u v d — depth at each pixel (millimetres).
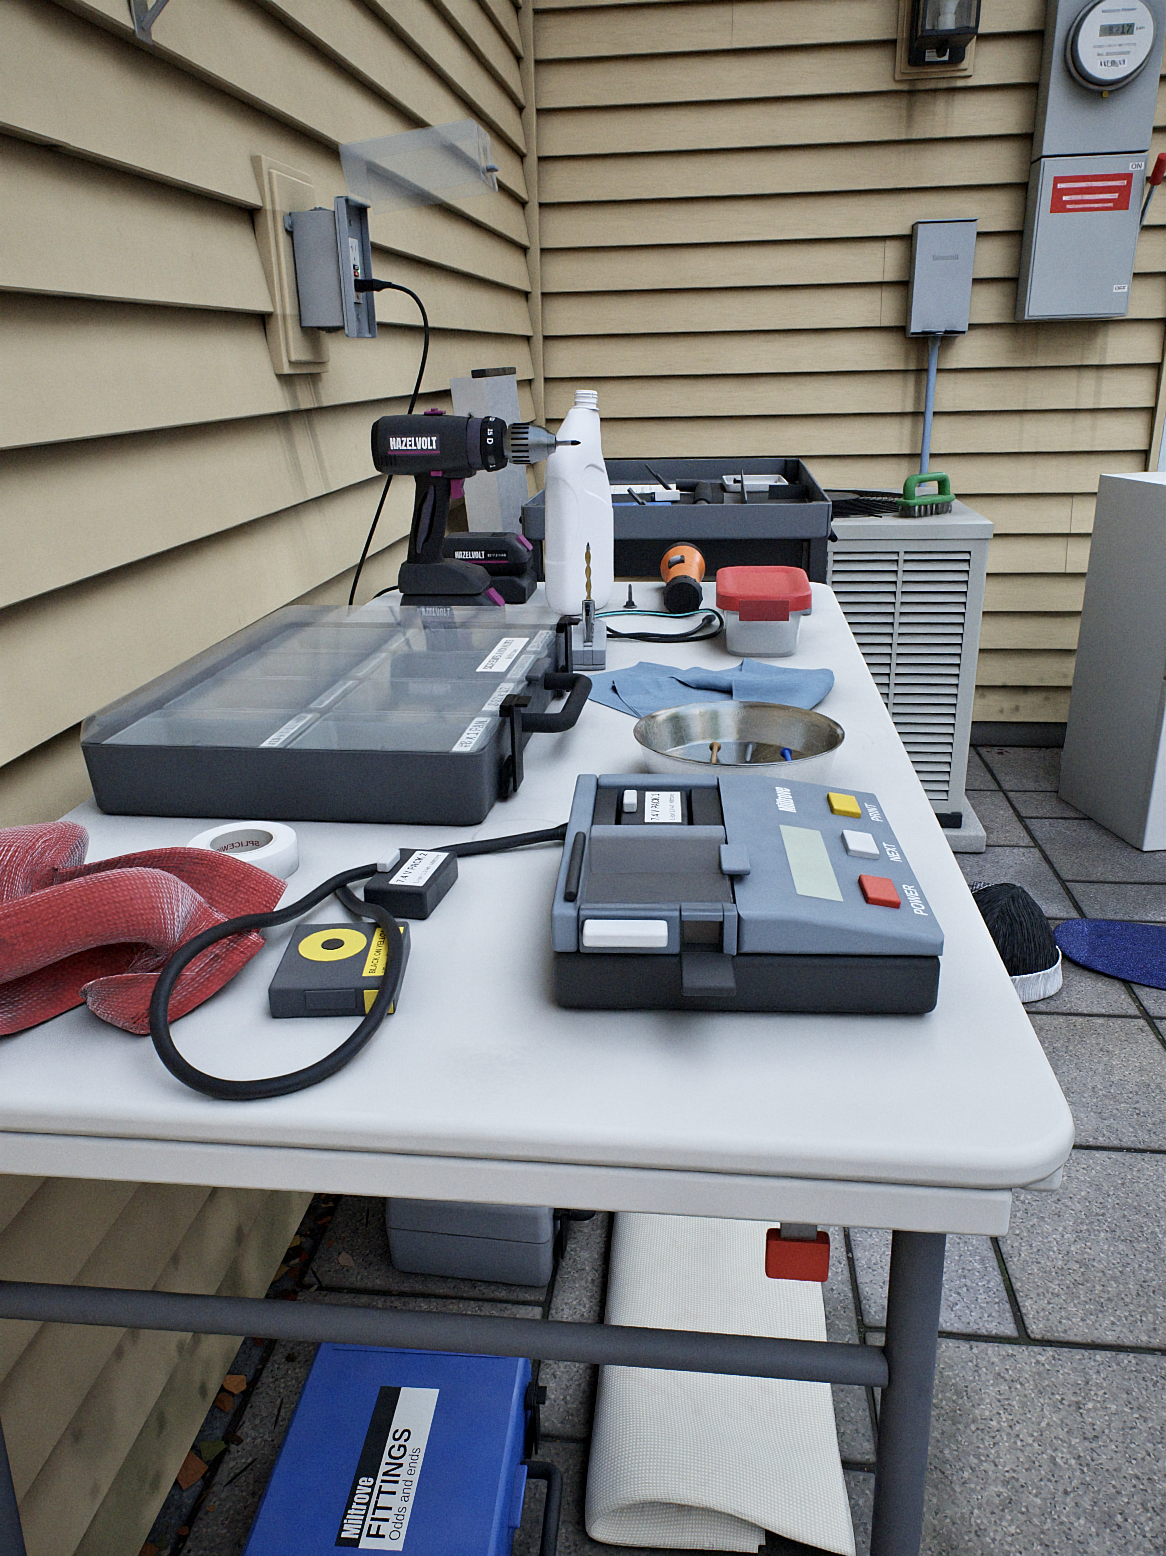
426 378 1914
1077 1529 1085
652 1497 1055
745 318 2910
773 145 2771
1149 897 2307
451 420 1266
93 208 915
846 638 1266
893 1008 540
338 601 1510
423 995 575
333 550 1470
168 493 1038
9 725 804
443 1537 984
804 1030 538
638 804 667
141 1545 1013
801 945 531
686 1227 1426
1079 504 2971
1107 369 2863
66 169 884
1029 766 3038
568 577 1375
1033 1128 467
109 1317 617
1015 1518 1096
